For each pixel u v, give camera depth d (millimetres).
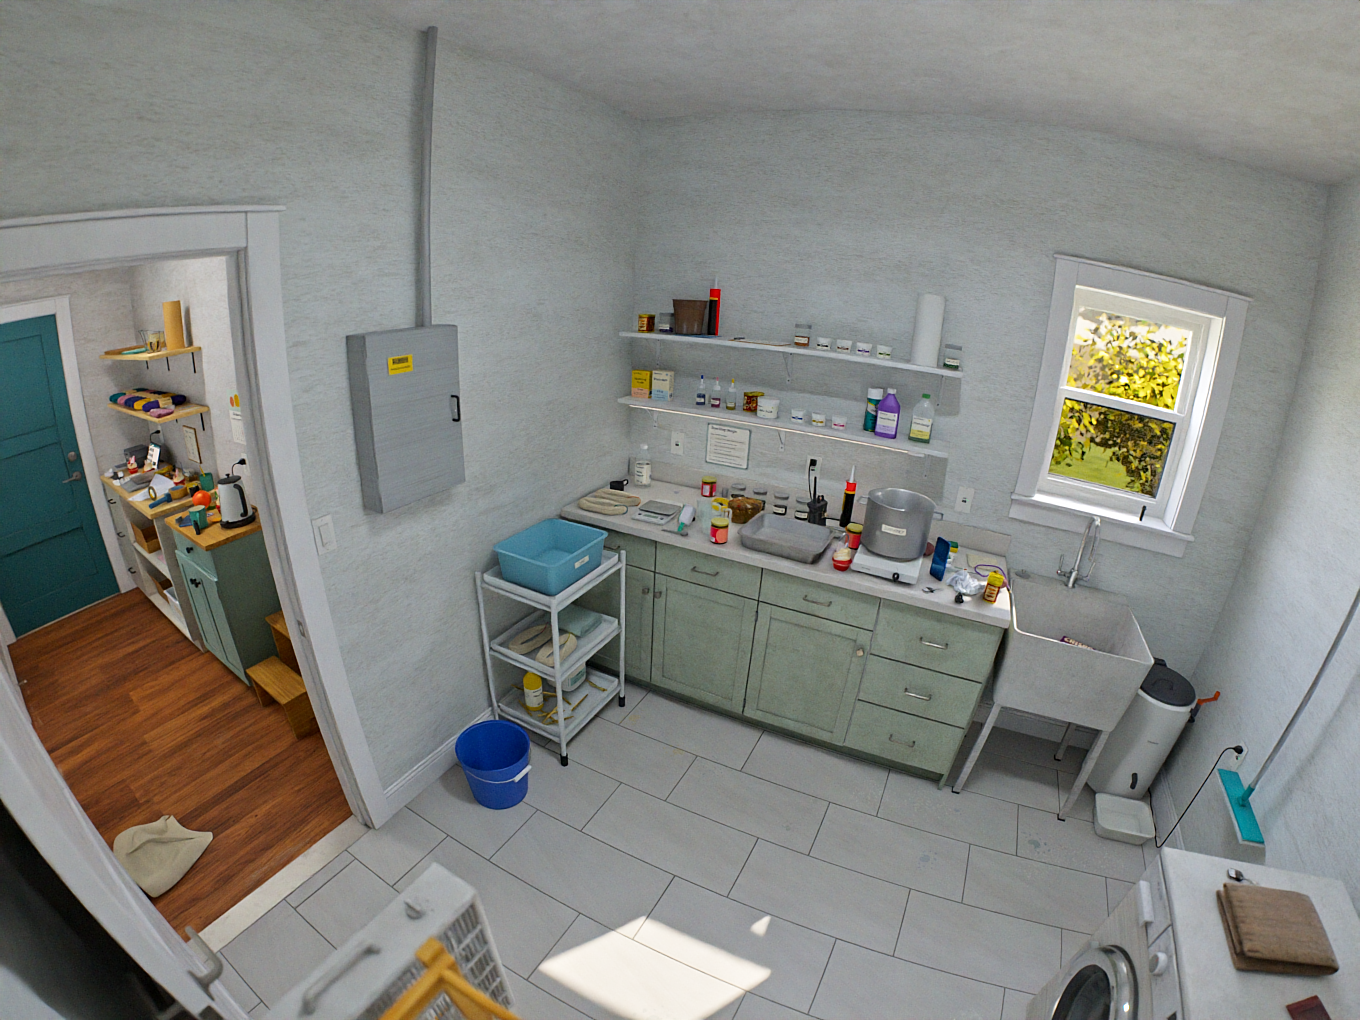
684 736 2600
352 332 1520
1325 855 914
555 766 2379
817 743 2554
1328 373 1328
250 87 1000
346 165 1323
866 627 2179
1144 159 1585
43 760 813
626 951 1613
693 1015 1413
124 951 1024
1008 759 2424
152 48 759
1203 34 793
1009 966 1482
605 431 2874
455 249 1770
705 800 2247
